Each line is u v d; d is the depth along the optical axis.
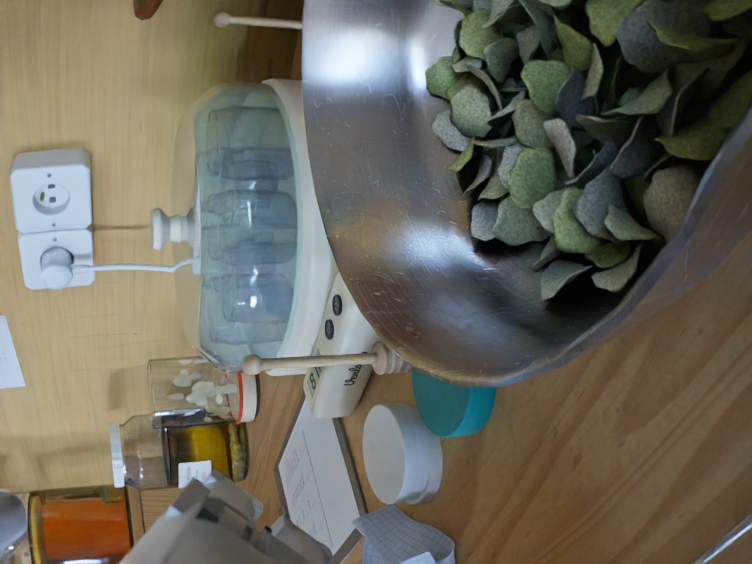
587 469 0.229
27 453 1.011
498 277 0.214
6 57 0.482
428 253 0.233
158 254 0.729
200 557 0.071
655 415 0.188
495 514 0.300
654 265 0.088
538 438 0.262
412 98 0.249
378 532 0.395
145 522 0.935
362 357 0.369
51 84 0.520
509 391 0.283
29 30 0.465
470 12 0.208
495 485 0.299
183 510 0.086
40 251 0.644
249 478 0.887
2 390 0.869
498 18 0.177
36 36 0.473
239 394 0.771
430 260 0.230
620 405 0.207
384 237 0.241
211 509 0.107
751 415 0.144
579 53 0.154
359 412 0.473
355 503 0.486
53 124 0.558
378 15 0.234
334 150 0.255
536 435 0.264
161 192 0.657
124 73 0.529
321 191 0.253
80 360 0.853
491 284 0.213
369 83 0.249
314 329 0.432
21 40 0.472
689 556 0.171
